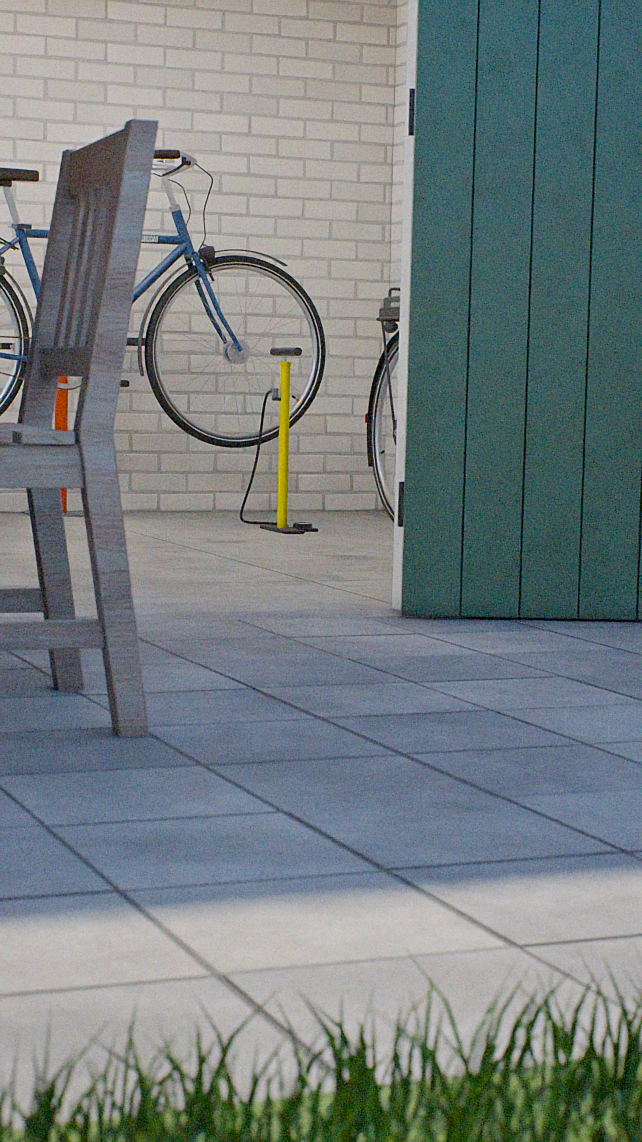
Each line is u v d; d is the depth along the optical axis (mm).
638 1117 1347
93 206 3103
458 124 4357
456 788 2623
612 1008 1710
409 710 3219
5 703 3201
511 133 4363
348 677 3556
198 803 2493
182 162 6866
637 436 4435
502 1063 1446
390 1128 1235
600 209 4385
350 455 7948
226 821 2396
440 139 4359
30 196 7375
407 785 2635
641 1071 1557
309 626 4272
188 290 7634
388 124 7872
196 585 5064
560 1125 1260
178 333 7638
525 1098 1368
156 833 2325
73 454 2879
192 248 7159
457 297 4393
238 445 7300
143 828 2349
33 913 1972
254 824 2384
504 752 2879
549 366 4414
